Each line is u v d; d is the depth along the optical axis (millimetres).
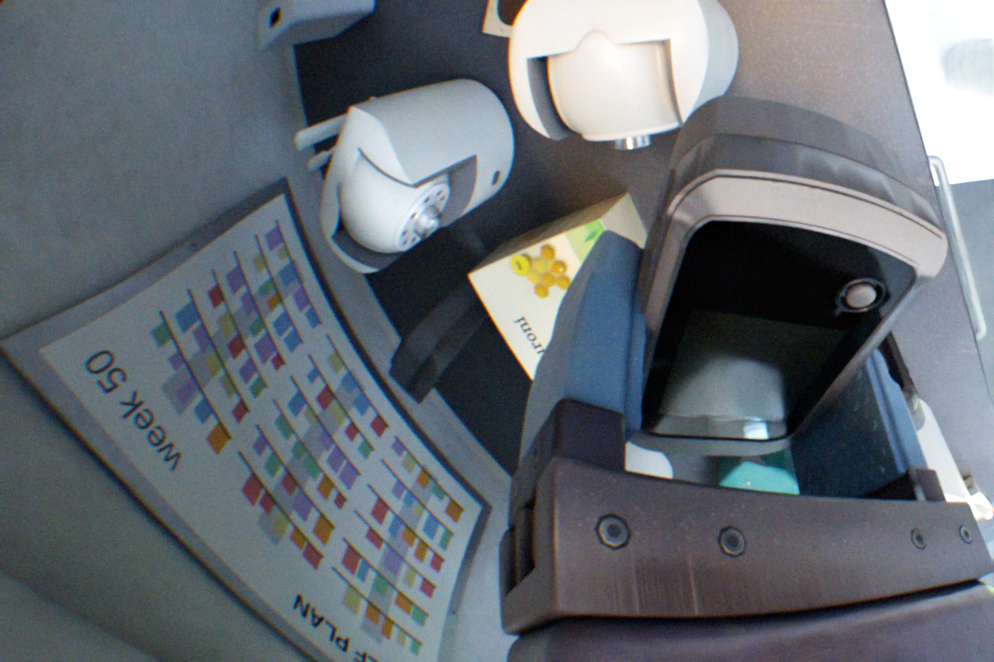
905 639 66
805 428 129
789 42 252
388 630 94
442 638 138
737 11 236
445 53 179
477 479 266
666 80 151
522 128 218
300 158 131
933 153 1228
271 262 95
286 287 110
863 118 284
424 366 160
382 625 91
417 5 156
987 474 461
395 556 139
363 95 157
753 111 81
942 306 358
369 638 73
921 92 1152
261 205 85
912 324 357
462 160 165
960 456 436
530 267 207
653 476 55
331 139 152
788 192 72
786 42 252
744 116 79
